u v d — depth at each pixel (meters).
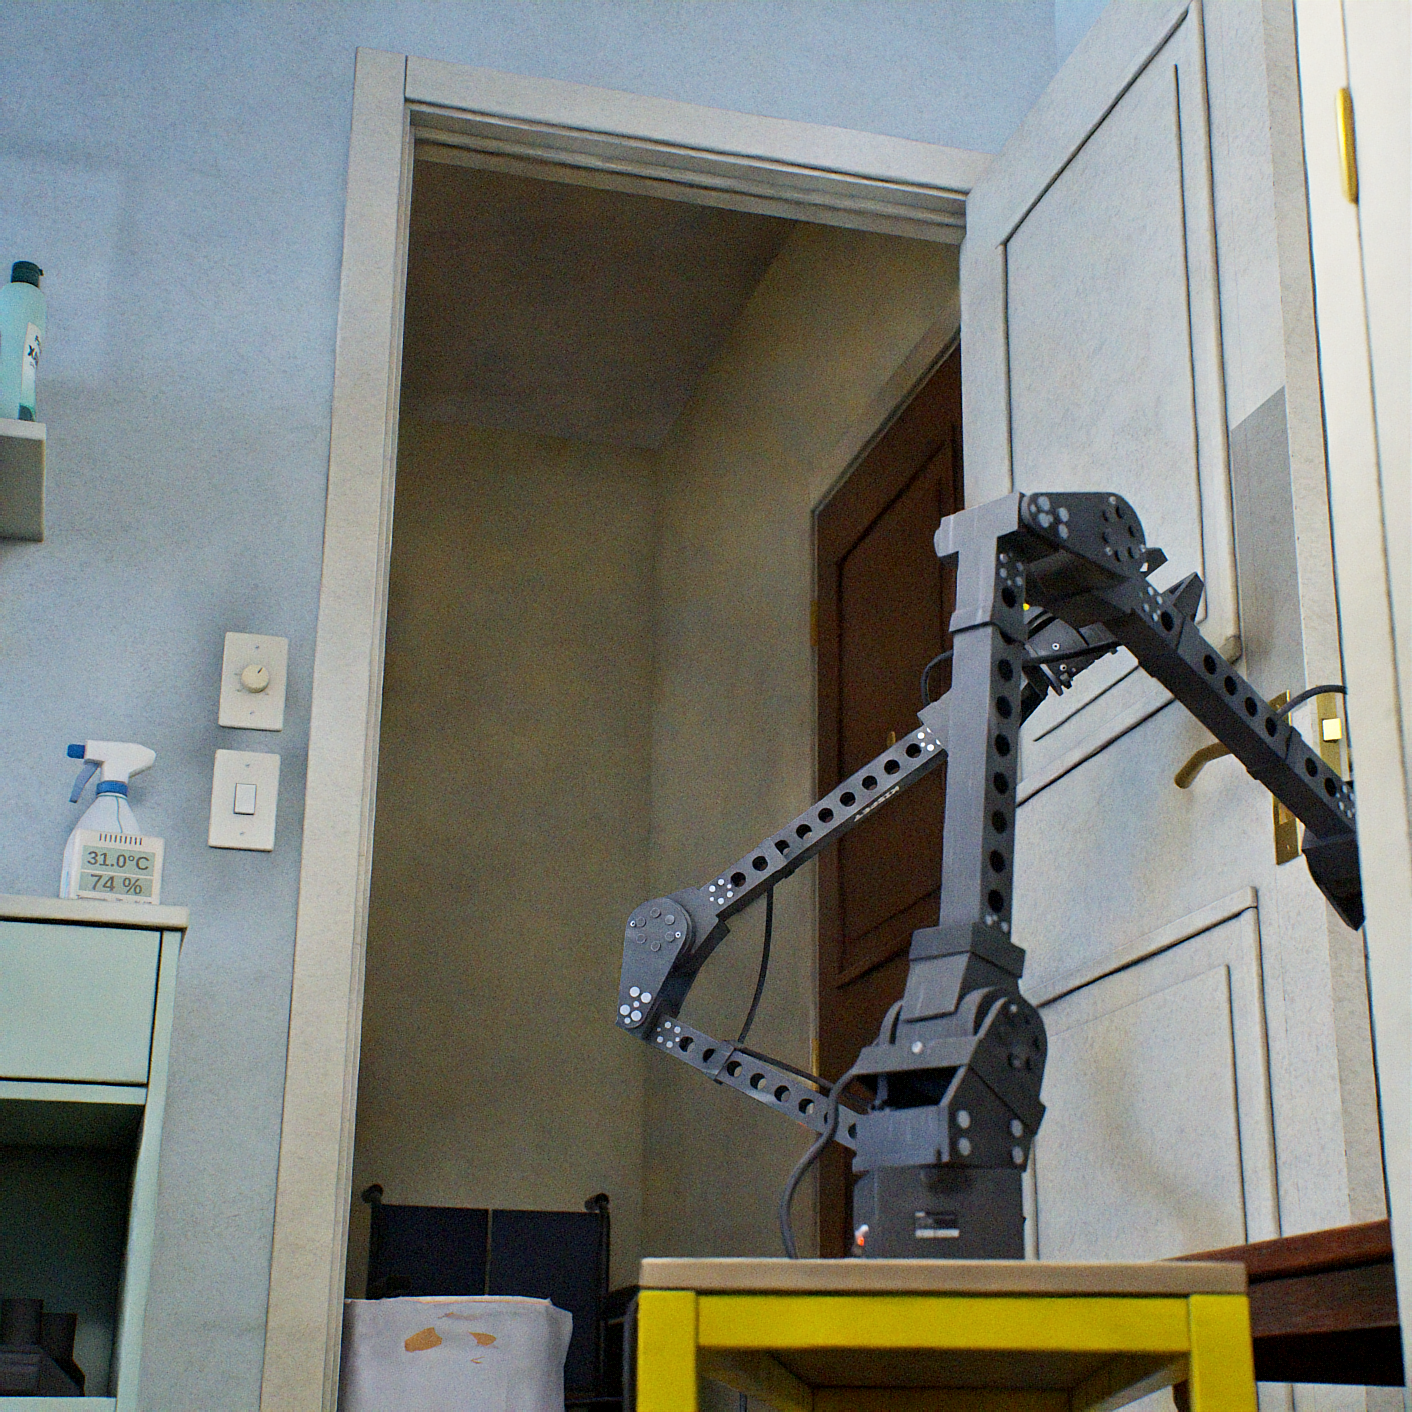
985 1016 1.397
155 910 2.280
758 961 4.405
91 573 2.749
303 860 2.701
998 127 3.310
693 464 5.304
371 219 2.979
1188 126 2.566
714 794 4.839
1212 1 2.540
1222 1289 1.161
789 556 4.468
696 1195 4.672
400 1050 5.062
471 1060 5.097
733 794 4.694
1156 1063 2.402
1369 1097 2.073
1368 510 1.204
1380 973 1.150
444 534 5.459
